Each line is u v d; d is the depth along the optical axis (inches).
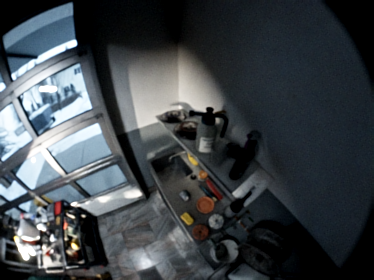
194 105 38.68
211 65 24.75
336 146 6.03
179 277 33.84
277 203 19.41
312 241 8.08
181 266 39.00
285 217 16.98
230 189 18.66
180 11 20.89
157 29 24.51
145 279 31.97
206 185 42.33
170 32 26.89
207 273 34.48
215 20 15.65
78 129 28.71
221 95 26.71
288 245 11.29
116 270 33.32
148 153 54.58
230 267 34.91
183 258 42.69
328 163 7.65
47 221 20.68
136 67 30.17
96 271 29.24
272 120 17.11
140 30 22.58
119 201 60.76
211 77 26.80
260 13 7.61
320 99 7.15
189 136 29.60
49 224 22.47
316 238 7.35
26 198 20.63
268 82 14.74
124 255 41.70
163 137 53.85
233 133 28.05
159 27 24.25
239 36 14.24
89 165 37.95
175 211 35.00
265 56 12.54
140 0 15.00
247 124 23.13
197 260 41.24
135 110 39.21
